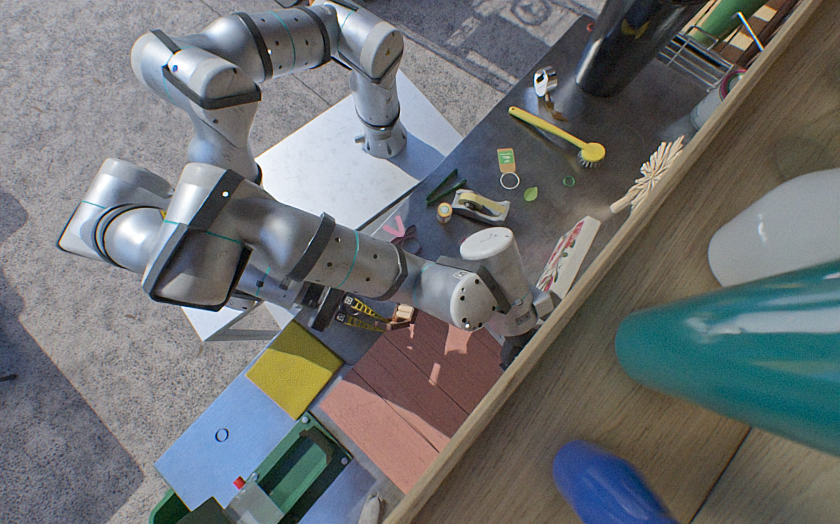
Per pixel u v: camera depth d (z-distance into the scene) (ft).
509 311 1.972
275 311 5.389
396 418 2.713
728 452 1.088
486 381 2.760
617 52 2.796
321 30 2.187
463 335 2.843
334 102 6.768
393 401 2.741
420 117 3.736
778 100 1.360
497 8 7.186
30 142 6.712
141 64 1.669
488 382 2.758
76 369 5.737
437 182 3.156
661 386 0.962
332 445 2.630
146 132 6.707
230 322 3.315
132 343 5.812
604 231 3.020
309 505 2.561
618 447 1.098
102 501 5.290
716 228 1.250
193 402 5.582
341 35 2.377
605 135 3.226
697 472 1.078
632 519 0.741
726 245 1.109
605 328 1.180
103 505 5.277
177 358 5.742
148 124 6.746
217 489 2.633
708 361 0.736
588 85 3.244
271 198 1.612
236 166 1.919
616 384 1.140
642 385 1.103
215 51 1.795
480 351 2.812
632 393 1.133
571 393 1.137
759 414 0.655
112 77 7.007
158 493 5.298
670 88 3.322
